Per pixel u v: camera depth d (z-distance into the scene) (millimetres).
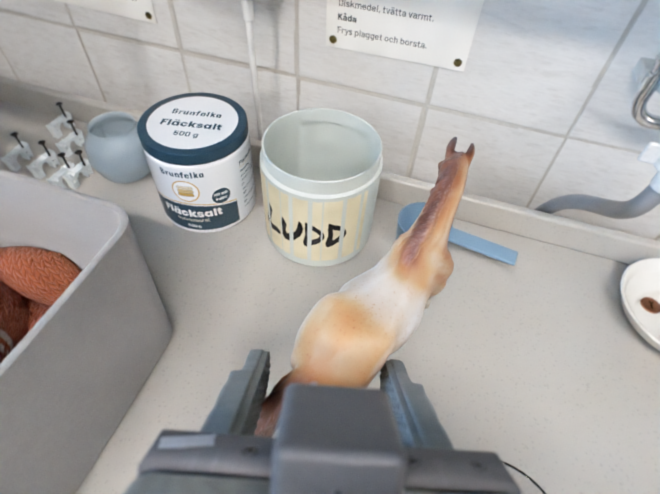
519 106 444
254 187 479
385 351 226
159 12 493
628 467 337
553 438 347
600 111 422
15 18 566
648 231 506
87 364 270
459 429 348
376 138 402
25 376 222
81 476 302
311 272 440
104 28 533
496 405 362
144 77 571
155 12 495
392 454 99
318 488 99
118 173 517
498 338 403
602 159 458
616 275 458
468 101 457
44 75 627
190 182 404
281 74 504
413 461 131
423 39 422
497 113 457
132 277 291
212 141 393
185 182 404
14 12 560
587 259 470
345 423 110
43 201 301
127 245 275
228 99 438
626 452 344
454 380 374
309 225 392
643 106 374
